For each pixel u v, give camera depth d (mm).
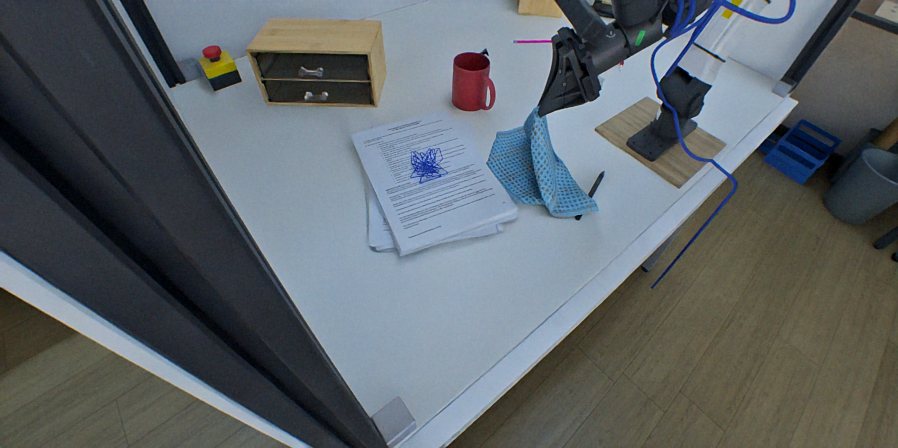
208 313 126
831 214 1956
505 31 1096
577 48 510
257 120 794
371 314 532
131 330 99
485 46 1032
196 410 1250
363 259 588
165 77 841
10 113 64
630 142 765
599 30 449
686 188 716
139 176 77
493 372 491
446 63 966
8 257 70
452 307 544
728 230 1854
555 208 655
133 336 102
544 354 548
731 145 808
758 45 1000
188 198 88
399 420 415
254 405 166
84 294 84
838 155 2181
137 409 1238
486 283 571
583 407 1315
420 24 1103
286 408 189
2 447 1136
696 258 1738
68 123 65
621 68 976
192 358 122
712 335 1499
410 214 618
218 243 101
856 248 1813
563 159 752
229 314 133
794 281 1675
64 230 74
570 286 572
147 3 766
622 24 507
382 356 495
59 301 81
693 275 1678
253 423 176
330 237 611
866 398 1349
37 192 67
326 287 555
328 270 573
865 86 1947
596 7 1228
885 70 1855
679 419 1295
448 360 496
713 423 1288
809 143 2272
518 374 491
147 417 1225
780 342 1486
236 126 780
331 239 609
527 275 582
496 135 774
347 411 249
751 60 1030
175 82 868
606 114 856
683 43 1113
